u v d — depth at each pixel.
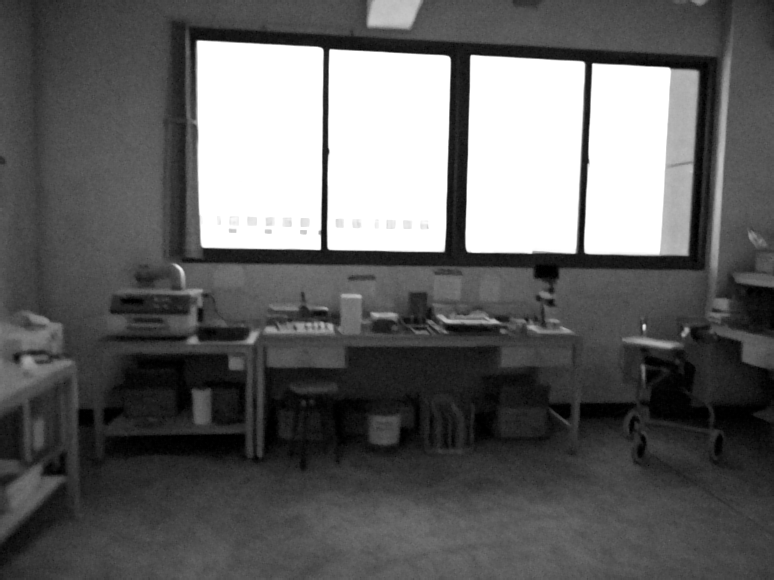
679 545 2.761
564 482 3.448
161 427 3.689
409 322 4.057
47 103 4.100
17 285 3.870
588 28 4.469
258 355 3.607
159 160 4.211
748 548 2.746
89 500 3.098
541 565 2.569
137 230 4.233
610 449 4.005
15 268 3.842
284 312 4.362
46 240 4.172
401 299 4.482
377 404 4.014
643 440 3.824
